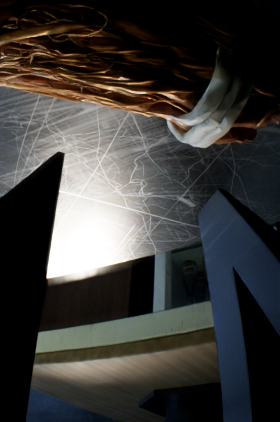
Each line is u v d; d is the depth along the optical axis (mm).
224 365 71
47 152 184
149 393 494
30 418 1250
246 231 74
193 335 364
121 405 568
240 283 75
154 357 389
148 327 405
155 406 517
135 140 171
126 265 1516
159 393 470
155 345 383
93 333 447
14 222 54
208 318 368
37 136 178
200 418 443
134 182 188
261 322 71
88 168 187
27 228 54
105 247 230
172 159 175
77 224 218
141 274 1536
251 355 66
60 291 1632
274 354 68
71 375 476
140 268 1547
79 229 221
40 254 50
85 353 431
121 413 615
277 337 70
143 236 217
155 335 393
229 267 77
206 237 88
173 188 187
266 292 65
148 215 204
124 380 462
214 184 181
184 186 185
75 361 433
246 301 73
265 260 68
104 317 1411
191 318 380
